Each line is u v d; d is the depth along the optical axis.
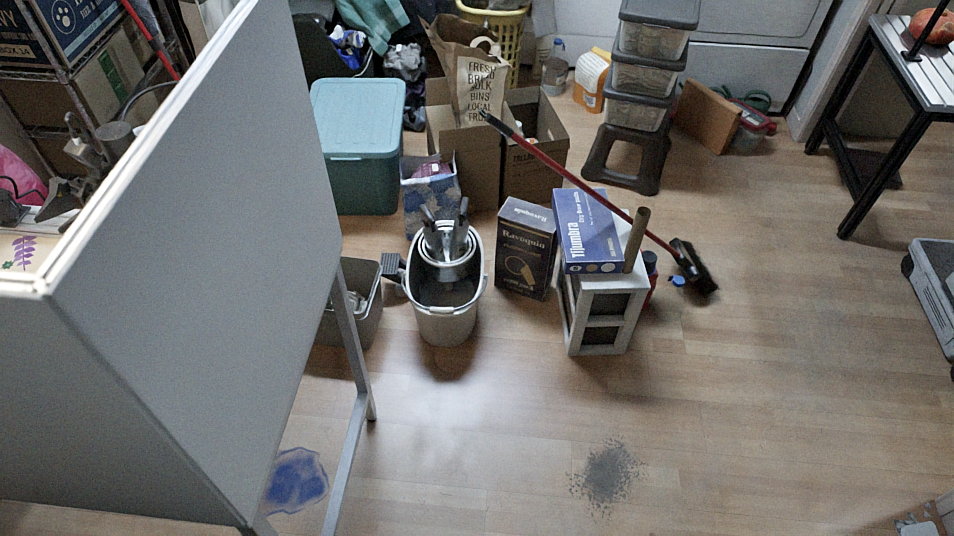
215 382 0.855
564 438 2.058
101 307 0.601
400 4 2.815
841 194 2.866
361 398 1.907
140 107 2.733
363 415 1.883
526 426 2.085
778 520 1.890
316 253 1.248
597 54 3.154
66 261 0.557
